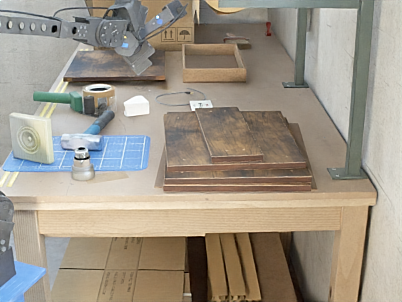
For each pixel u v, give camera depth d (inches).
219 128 66.35
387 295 56.48
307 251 93.88
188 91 85.43
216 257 90.55
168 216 60.10
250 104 81.86
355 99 58.68
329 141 70.05
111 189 58.75
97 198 57.67
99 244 85.56
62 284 76.64
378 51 58.72
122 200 57.82
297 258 102.14
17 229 59.42
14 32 47.88
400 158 53.14
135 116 77.47
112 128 73.61
